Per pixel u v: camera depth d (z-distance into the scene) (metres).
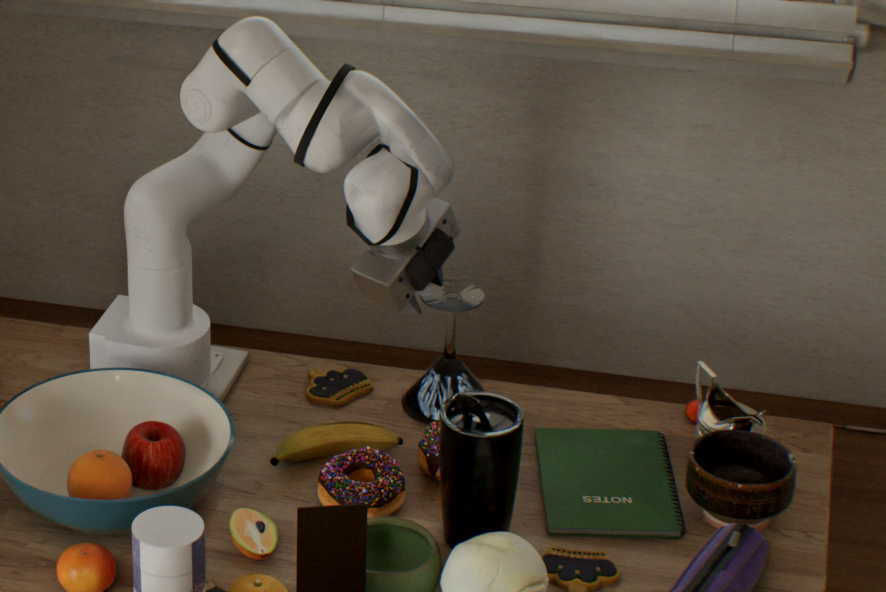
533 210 3.332
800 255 3.237
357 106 2.470
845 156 3.148
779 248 3.242
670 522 2.535
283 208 3.459
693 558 2.409
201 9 3.214
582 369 3.431
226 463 2.693
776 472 2.557
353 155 2.494
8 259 3.659
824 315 3.269
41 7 3.410
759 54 2.996
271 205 3.463
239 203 3.479
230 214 3.493
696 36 3.050
